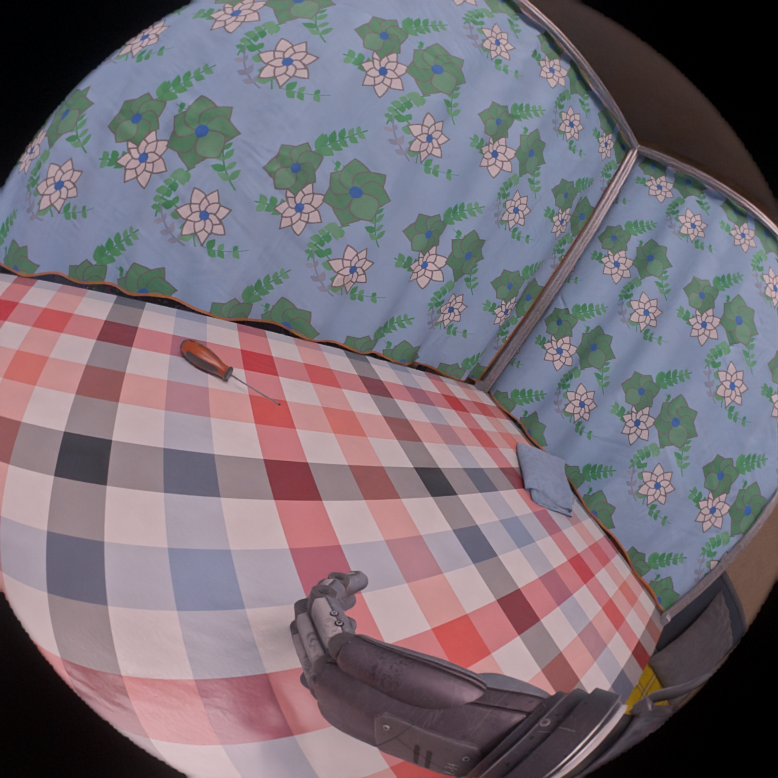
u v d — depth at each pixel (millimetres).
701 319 494
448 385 781
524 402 823
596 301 699
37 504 150
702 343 486
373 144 447
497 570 365
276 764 108
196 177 377
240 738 116
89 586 141
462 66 378
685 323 526
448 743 67
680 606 390
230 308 503
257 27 245
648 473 546
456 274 651
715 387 456
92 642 111
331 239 522
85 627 115
